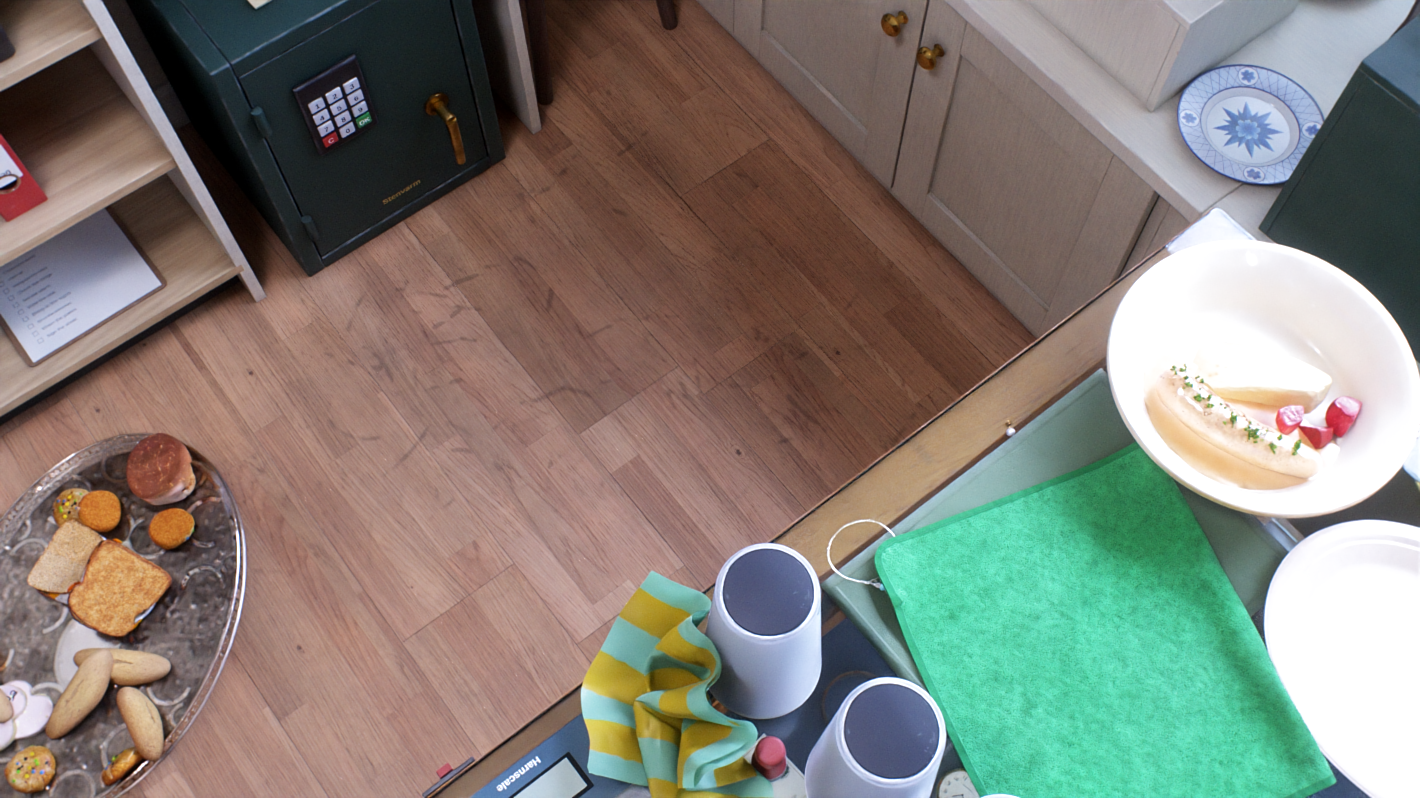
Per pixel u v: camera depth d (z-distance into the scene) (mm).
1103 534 1091
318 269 2258
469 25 2065
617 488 2105
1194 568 1073
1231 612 1053
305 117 1974
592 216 2318
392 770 1919
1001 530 1091
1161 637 1055
